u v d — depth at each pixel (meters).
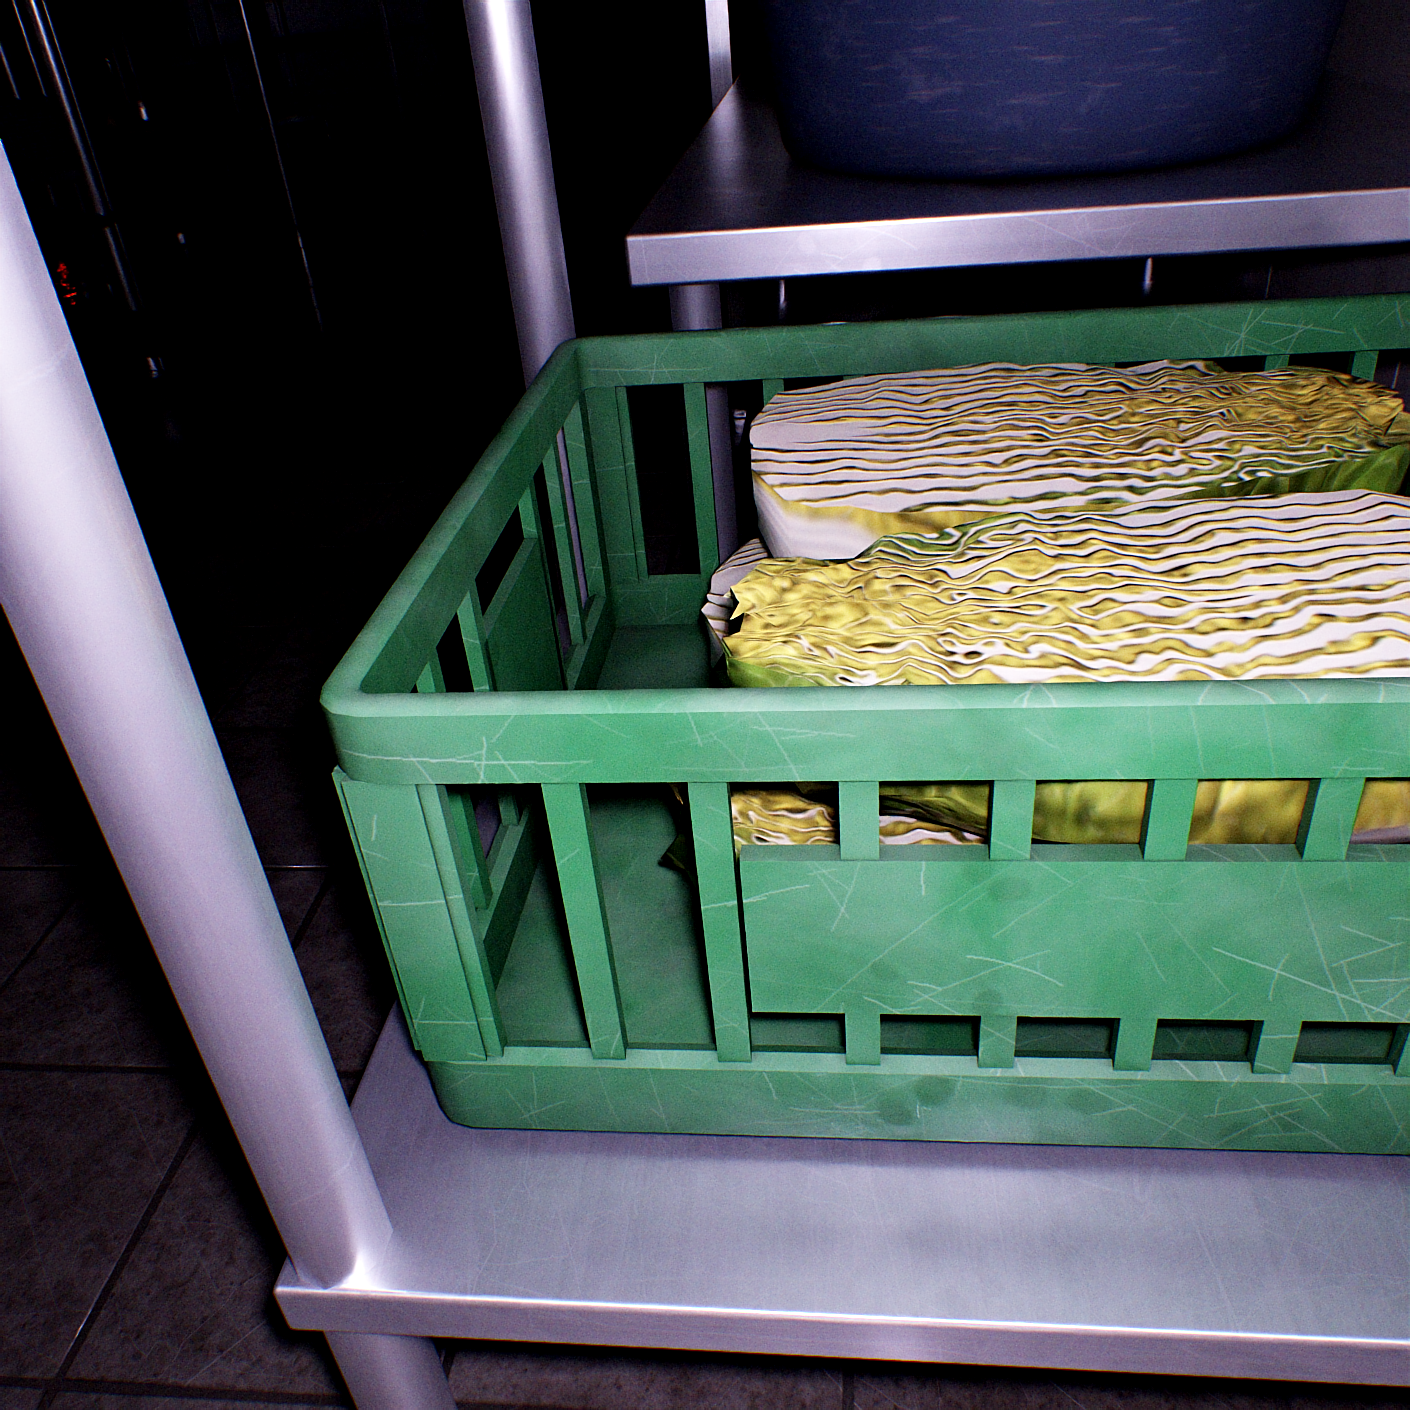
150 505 1.696
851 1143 0.457
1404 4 1.102
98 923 0.938
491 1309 0.416
